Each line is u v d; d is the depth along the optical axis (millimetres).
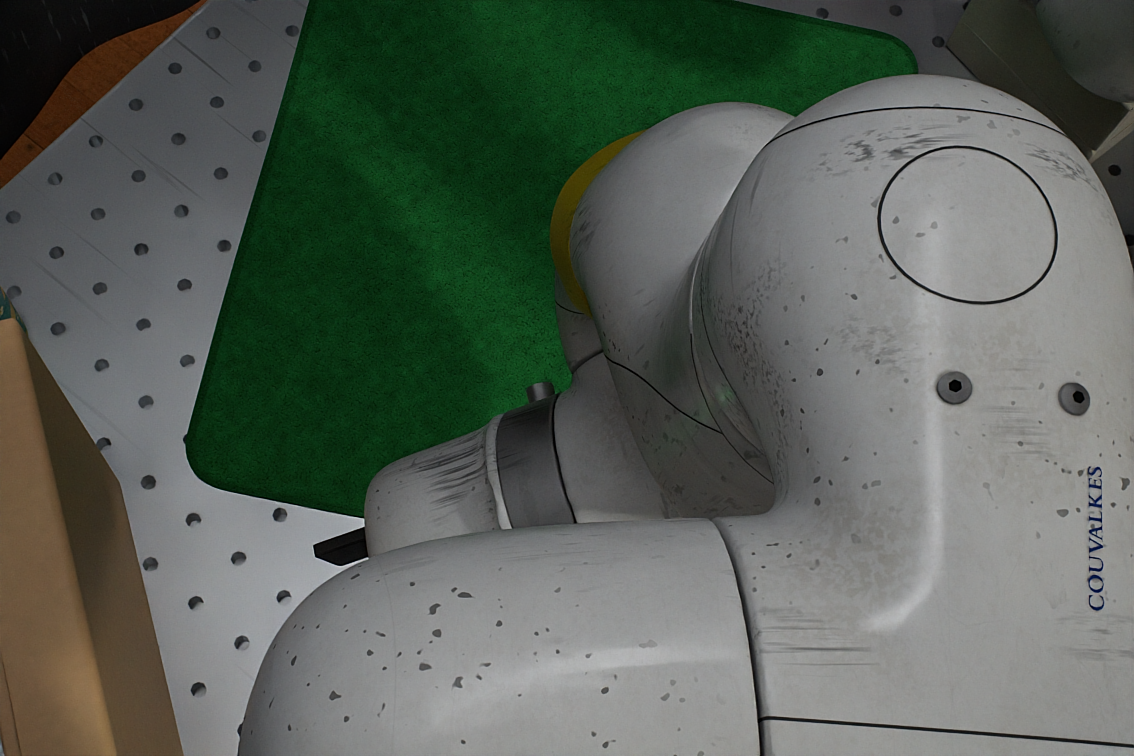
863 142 322
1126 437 307
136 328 777
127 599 662
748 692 286
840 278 313
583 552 304
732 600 295
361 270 792
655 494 533
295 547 751
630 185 454
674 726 283
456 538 316
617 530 313
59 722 525
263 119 814
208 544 748
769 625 292
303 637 299
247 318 780
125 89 814
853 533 303
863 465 304
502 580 297
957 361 302
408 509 574
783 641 290
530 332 788
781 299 321
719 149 445
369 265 793
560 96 828
